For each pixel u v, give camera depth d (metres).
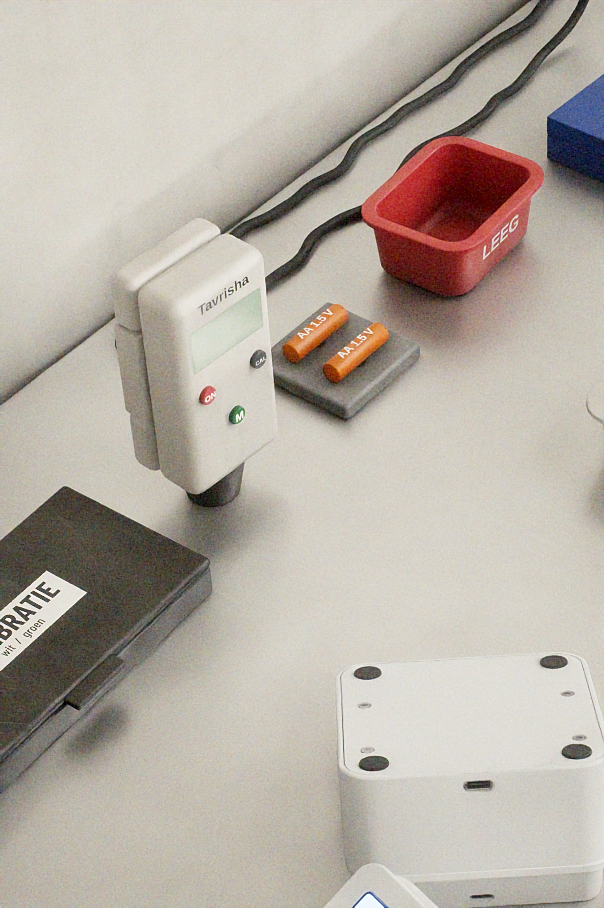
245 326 1.290
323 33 1.582
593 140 1.571
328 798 1.207
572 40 1.720
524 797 1.114
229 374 1.300
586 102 1.599
